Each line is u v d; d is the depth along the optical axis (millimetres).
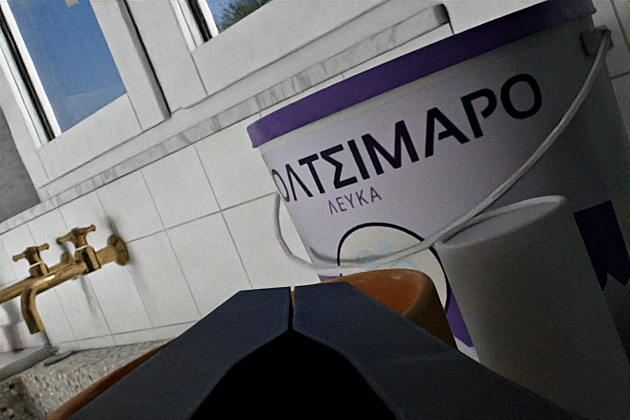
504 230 315
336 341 107
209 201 1089
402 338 106
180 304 1226
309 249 476
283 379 113
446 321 249
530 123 396
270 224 1015
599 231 410
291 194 459
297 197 454
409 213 406
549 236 316
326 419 110
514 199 397
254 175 1006
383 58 807
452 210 399
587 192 408
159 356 107
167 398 94
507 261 315
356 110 402
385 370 96
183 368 103
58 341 1587
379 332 109
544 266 315
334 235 439
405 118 394
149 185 1179
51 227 1447
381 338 106
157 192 1170
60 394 1400
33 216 1449
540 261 314
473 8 719
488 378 91
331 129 412
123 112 1336
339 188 422
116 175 1205
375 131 400
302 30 999
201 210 1109
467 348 414
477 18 720
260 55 1065
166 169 1135
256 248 1051
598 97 424
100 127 1401
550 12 403
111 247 1283
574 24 419
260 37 1054
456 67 389
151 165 1159
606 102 430
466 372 94
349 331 110
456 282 335
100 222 1316
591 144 412
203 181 1084
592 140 414
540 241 314
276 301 126
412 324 110
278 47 1037
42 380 1440
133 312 1337
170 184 1141
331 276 461
